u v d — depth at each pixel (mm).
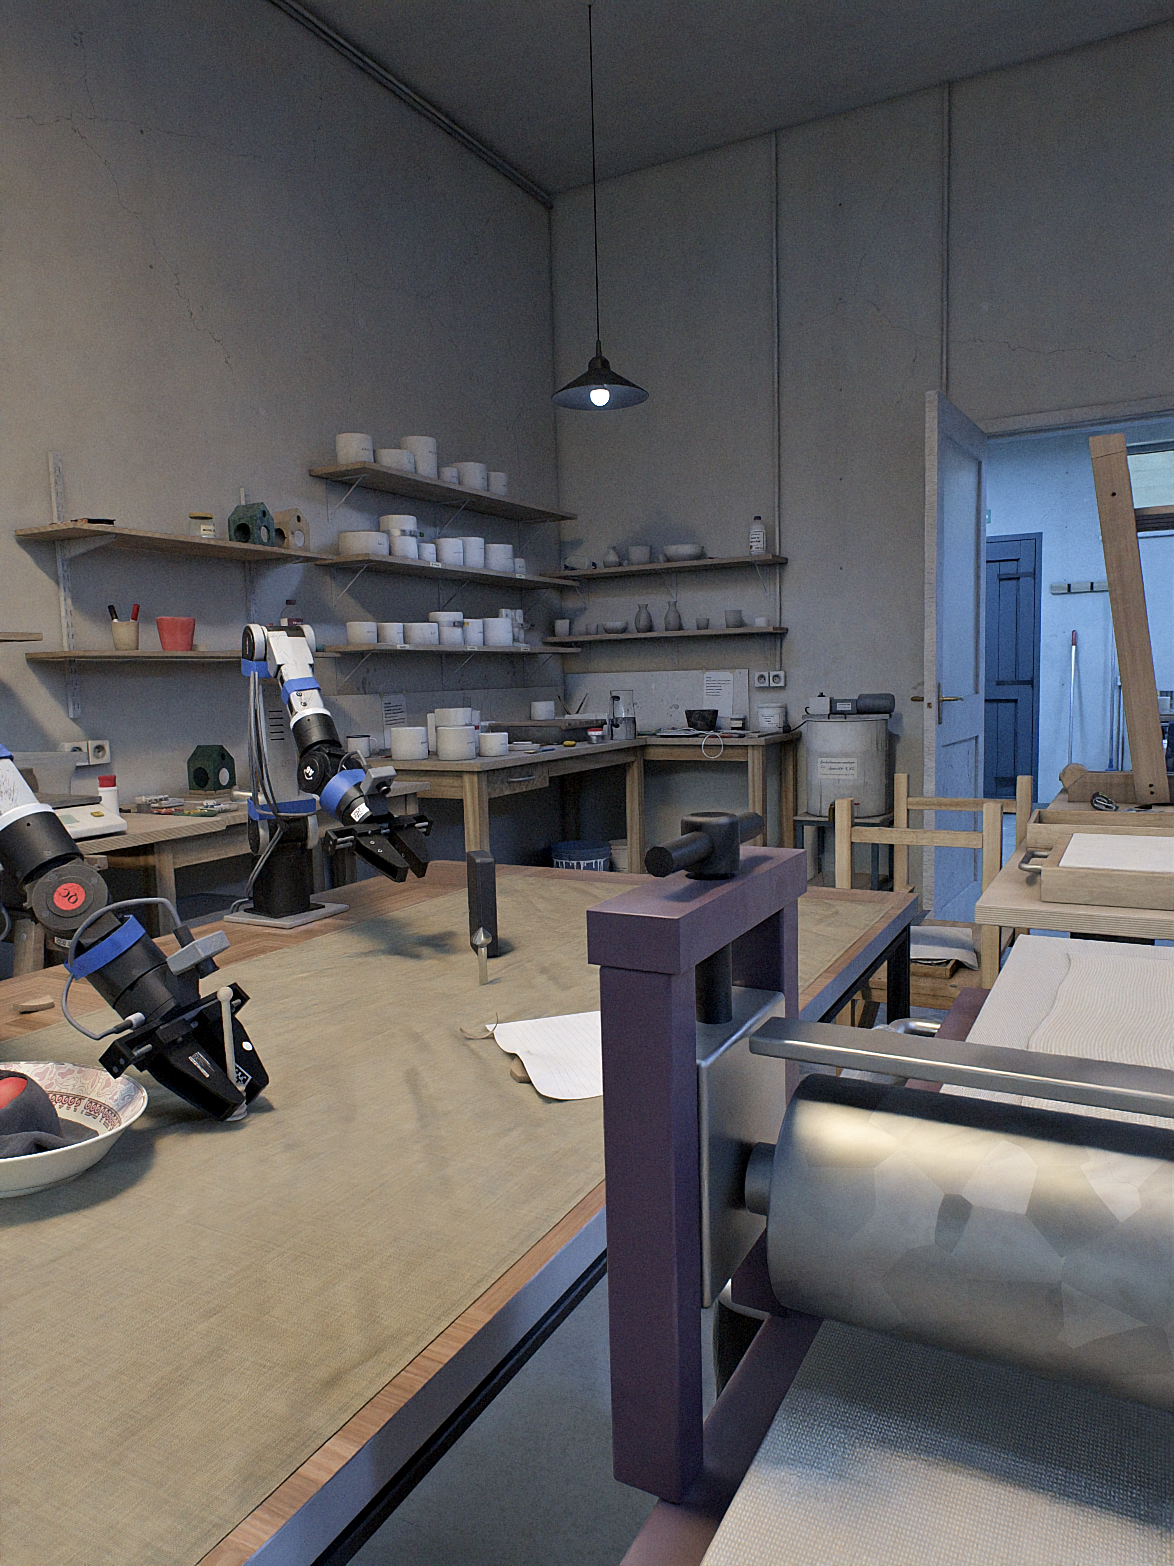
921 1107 388
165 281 3152
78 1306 607
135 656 2834
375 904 1690
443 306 4365
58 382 2856
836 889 1705
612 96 4232
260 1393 528
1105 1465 356
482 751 3736
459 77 4068
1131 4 3734
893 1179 368
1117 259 3990
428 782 3461
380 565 3816
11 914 2047
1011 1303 343
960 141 4204
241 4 3382
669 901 380
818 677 4708
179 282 3197
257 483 3493
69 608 2884
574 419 5151
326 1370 544
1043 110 4054
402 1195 727
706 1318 1476
